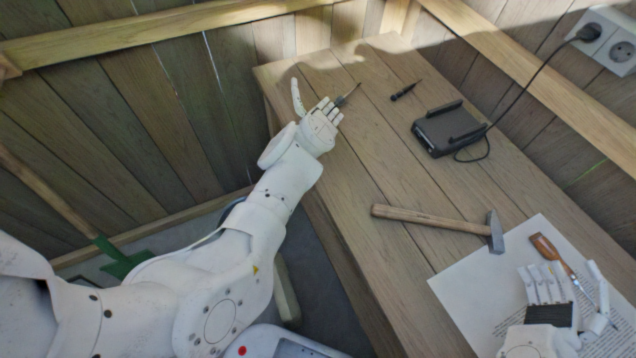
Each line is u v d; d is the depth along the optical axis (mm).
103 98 910
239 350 974
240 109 1188
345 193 737
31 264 186
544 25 702
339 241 1396
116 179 1186
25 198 1066
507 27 783
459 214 716
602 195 718
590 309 608
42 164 992
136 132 1057
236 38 949
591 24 590
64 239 1323
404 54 1055
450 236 685
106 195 1229
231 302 333
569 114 689
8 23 680
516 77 772
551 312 510
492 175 783
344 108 898
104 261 1482
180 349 285
